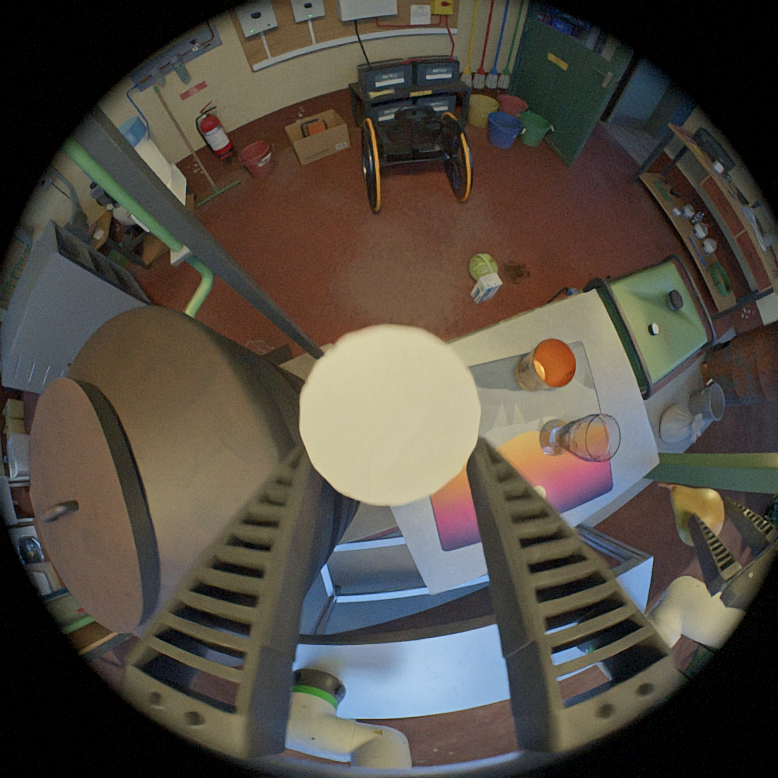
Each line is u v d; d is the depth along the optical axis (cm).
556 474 57.4
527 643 5.0
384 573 147.2
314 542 49.7
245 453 37.0
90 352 36.1
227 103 120.3
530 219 173.4
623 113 173.9
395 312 165.6
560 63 104.4
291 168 184.4
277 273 171.1
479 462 10.7
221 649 5.1
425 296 166.6
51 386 26.3
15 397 163.3
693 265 169.5
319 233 174.2
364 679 52.9
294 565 7.7
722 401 130.1
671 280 90.3
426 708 50.6
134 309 42.4
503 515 8.3
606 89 91.0
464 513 57.0
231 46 74.2
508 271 168.0
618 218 174.6
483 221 173.2
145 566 23.9
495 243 170.8
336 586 144.7
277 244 174.1
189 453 33.3
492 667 52.6
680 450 150.1
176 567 28.4
